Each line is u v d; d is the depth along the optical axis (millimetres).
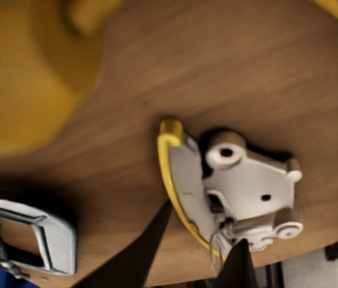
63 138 113
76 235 156
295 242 166
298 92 90
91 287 74
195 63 86
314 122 98
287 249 173
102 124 106
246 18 74
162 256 186
